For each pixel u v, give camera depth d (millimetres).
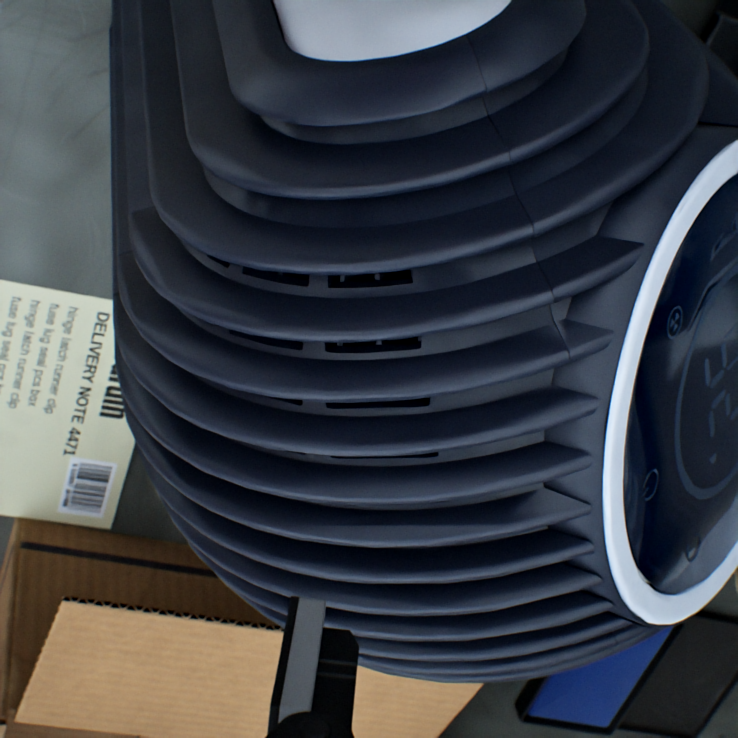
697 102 349
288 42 367
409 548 347
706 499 381
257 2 390
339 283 336
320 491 335
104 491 750
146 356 378
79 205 653
